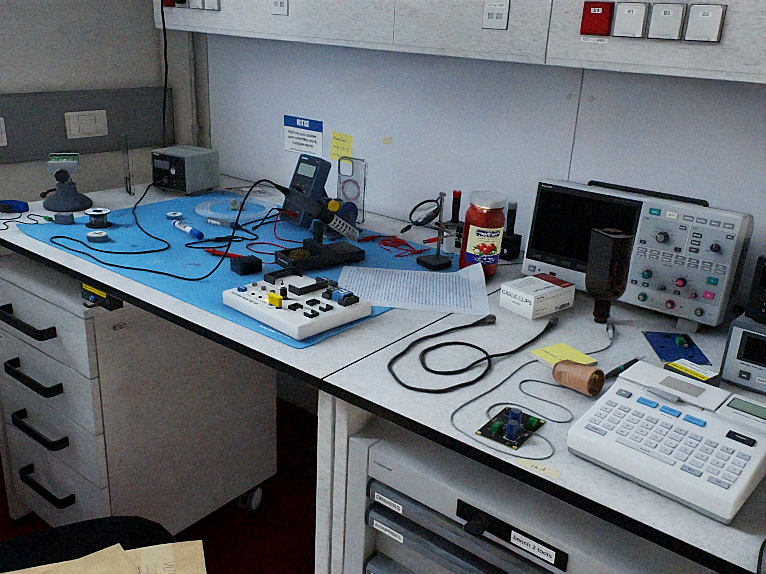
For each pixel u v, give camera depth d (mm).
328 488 1181
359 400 1042
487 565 1026
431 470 1051
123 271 1457
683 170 1447
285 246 1658
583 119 1546
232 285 1414
